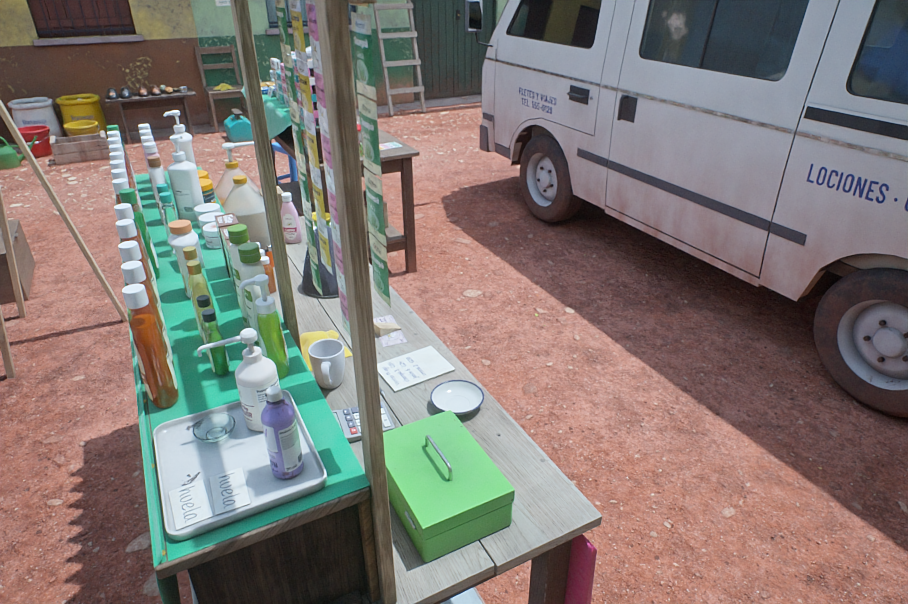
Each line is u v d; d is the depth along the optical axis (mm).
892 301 2415
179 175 1667
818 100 2475
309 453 911
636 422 2550
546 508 1156
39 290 3583
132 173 1848
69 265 3871
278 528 808
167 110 6966
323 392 1467
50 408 2635
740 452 2391
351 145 623
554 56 3889
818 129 2491
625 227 4416
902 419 2564
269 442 831
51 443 2440
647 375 2839
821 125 2477
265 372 912
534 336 3133
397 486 1089
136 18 6464
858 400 2646
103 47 6437
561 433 2487
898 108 2228
